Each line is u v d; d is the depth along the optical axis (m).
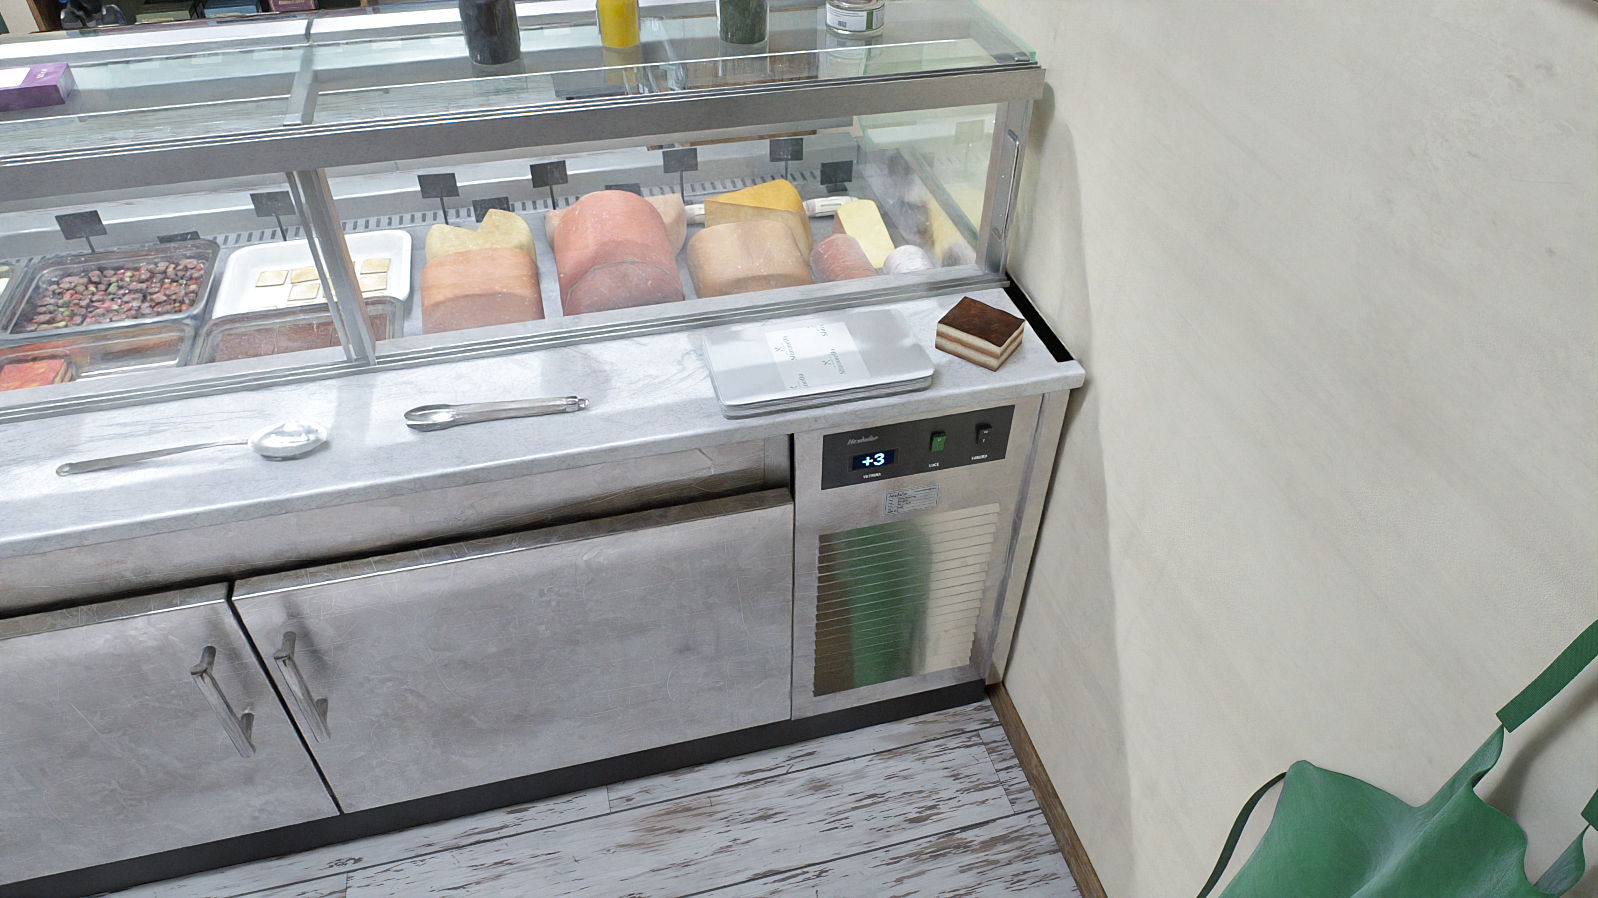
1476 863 0.805
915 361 1.461
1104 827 1.712
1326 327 1.030
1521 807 0.884
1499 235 0.821
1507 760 0.892
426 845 1.875
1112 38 1.322
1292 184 1.044
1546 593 0.830
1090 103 1.400
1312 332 1.050
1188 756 1.416
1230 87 1.114
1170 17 1.197
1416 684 0.984
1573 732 0.824
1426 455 0.930
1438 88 0.855
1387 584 1.002
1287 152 1.044
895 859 1.876
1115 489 1.501
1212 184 1.171
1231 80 1.110
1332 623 1.089
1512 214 0.807
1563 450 0.796
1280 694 1.195
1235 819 1.326
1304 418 1.083
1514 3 0.775
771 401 1.394
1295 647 1.155
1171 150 1.237
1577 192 0.751
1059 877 1.855
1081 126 1.433
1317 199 1.014
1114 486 1.503
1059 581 1.736
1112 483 1.507
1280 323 1.096
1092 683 1.673
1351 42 0.939
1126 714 1.575
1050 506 1.725
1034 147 1.579
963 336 1.490
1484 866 0.797
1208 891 1.396
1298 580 1.132
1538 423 0.813
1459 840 0.809
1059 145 1.502
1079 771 1.775
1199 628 1.341
